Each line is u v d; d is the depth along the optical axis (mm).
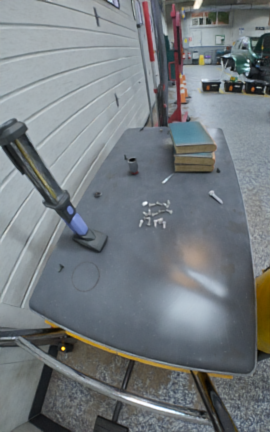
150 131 824
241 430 349
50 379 566
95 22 677
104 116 984
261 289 421
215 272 338
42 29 389
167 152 664
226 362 223
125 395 165
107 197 548
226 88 2914
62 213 320
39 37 389
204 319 282
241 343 236
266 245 834
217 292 311
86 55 677
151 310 313
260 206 1011
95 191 581
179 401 468
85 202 553
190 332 272
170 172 576
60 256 431
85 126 791
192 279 341
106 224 477
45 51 436
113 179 606
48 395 516
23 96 406
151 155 666
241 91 2861
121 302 333
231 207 439
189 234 412
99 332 297
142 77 1867
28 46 364
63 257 428
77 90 677
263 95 2725
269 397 396
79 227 370
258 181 1159
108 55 905
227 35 6371
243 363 214
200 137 505
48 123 540
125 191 552
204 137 502
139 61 1661
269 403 382
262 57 3534
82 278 381
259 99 2532
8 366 389
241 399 422
